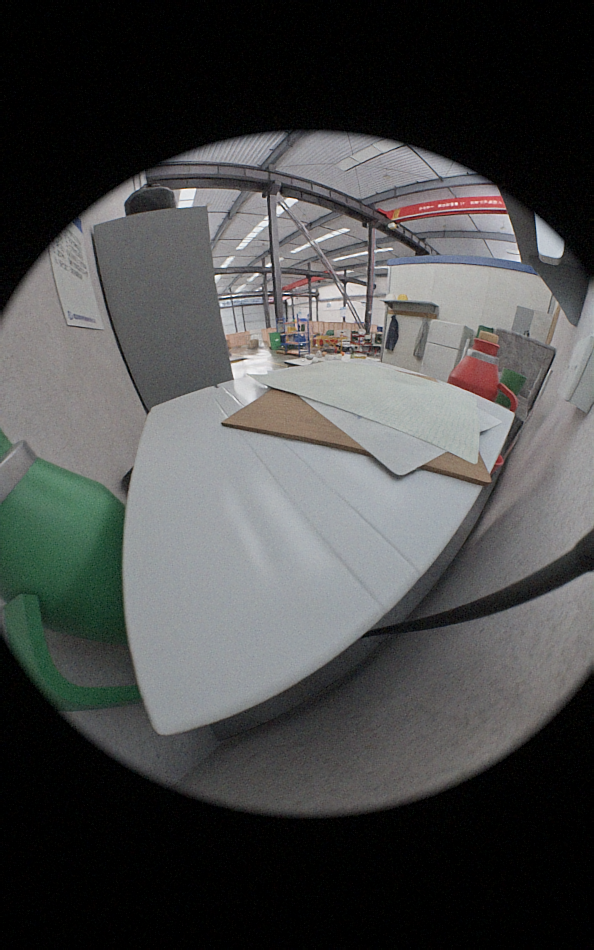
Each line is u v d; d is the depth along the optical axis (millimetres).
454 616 59
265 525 84
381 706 89
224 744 109
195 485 104
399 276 2363
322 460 117
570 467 97
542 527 104
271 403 180
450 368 2217
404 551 72
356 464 114
